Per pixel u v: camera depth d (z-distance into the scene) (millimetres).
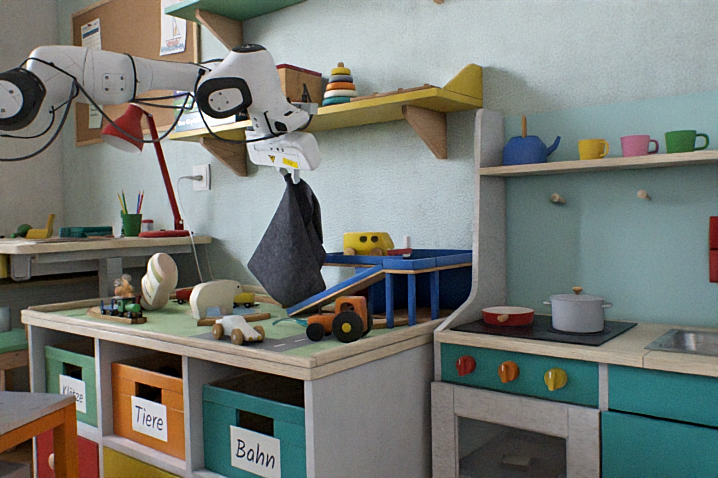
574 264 1312
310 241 1454
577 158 1299
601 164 1147
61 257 1739
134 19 2328
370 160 1672
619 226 1252
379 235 1476
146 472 1274
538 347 1044
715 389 896
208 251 2125
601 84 1286
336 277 1765
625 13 1251
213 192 2095
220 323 1205
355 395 1049
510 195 1397
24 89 1133
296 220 1415
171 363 1511
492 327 1186
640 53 1236
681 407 925
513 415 1078
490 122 1346
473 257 1312
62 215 2748
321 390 982
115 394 1388
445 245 1536
